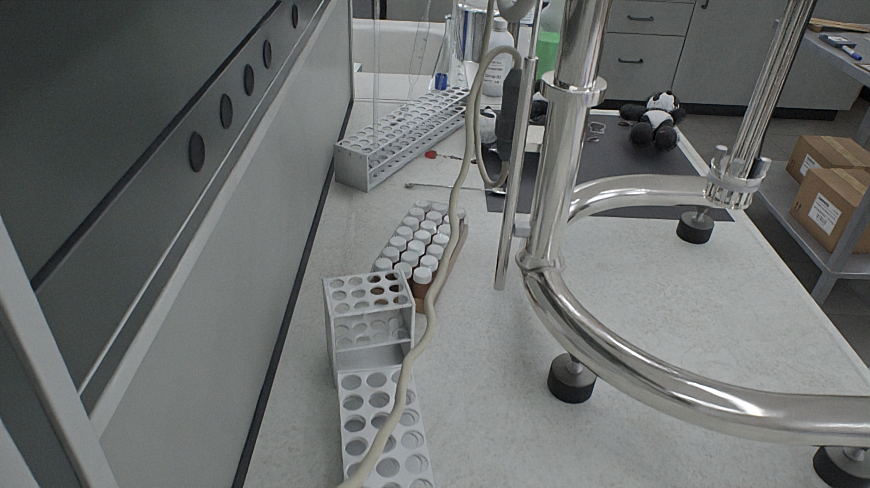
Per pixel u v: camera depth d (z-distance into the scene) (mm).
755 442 669
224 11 495
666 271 923
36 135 260
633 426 679
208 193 474
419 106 1216
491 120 1193
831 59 2085
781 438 571
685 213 1007
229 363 555
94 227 309
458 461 630
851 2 3364
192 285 456
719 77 3612
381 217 1009
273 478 604
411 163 1173
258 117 609
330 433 651
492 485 609
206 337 491
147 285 371
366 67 1990
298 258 858
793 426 566
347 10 1278
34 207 261
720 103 3707
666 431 675
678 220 1047
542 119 1180
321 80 990
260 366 669
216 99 484
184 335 444
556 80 616
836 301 2332
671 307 853
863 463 616
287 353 744
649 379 601
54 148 273
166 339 412
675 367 608
